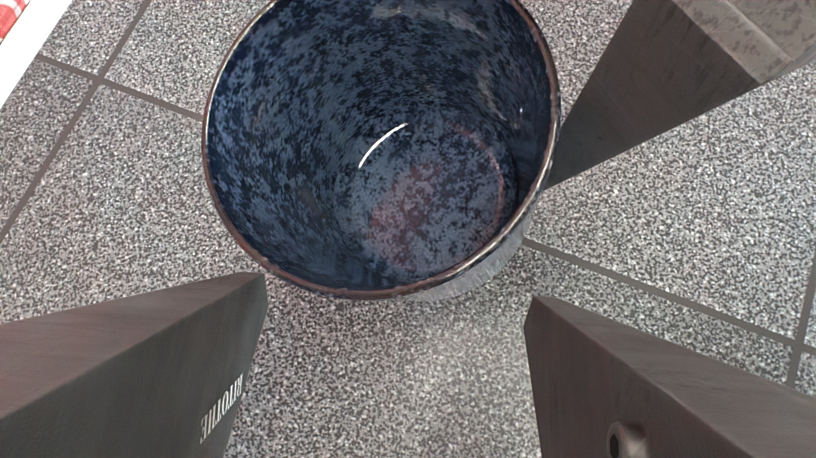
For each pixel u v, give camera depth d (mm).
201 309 90
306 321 302
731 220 309
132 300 92
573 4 352
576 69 339
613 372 81
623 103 120
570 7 351
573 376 99
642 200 314
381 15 173
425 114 223
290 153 190
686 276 302
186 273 312
